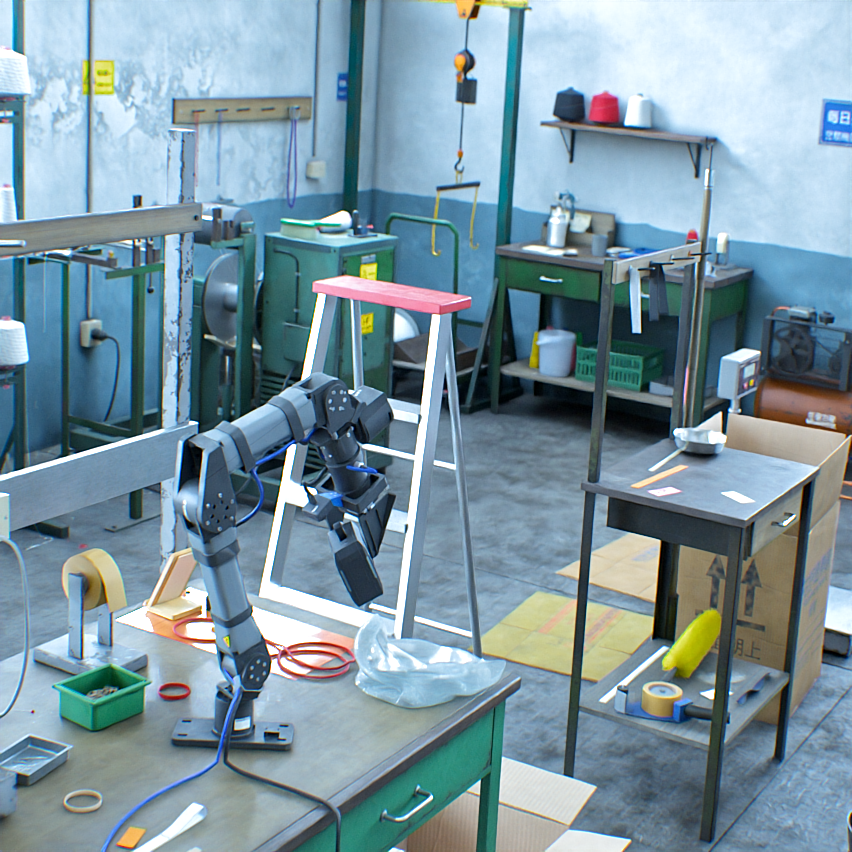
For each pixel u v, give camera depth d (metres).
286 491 3.911
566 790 3.436
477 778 2.713
